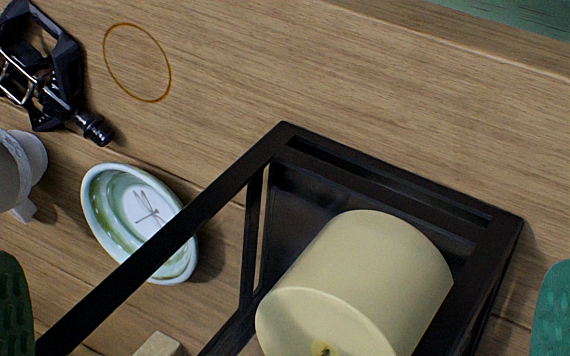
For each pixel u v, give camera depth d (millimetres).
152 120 495
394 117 399
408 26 371
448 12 386
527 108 359
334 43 395
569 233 382
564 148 360
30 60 494
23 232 649
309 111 426
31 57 495
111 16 466
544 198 379
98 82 503
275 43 414
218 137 472
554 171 369
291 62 415
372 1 390
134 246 556
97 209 547
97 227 551
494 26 377
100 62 492
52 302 686
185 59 453
